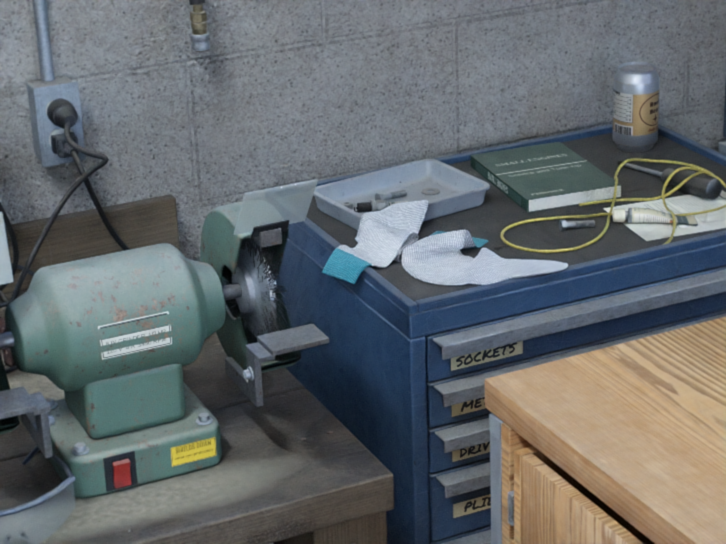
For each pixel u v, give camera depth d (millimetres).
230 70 2422
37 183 2357
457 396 2134
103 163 2224
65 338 1777
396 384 2172
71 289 1790
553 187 2414
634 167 2507
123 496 1842
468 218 2369
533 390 1851
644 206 2385
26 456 1931
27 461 1902
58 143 2266
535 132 2673
